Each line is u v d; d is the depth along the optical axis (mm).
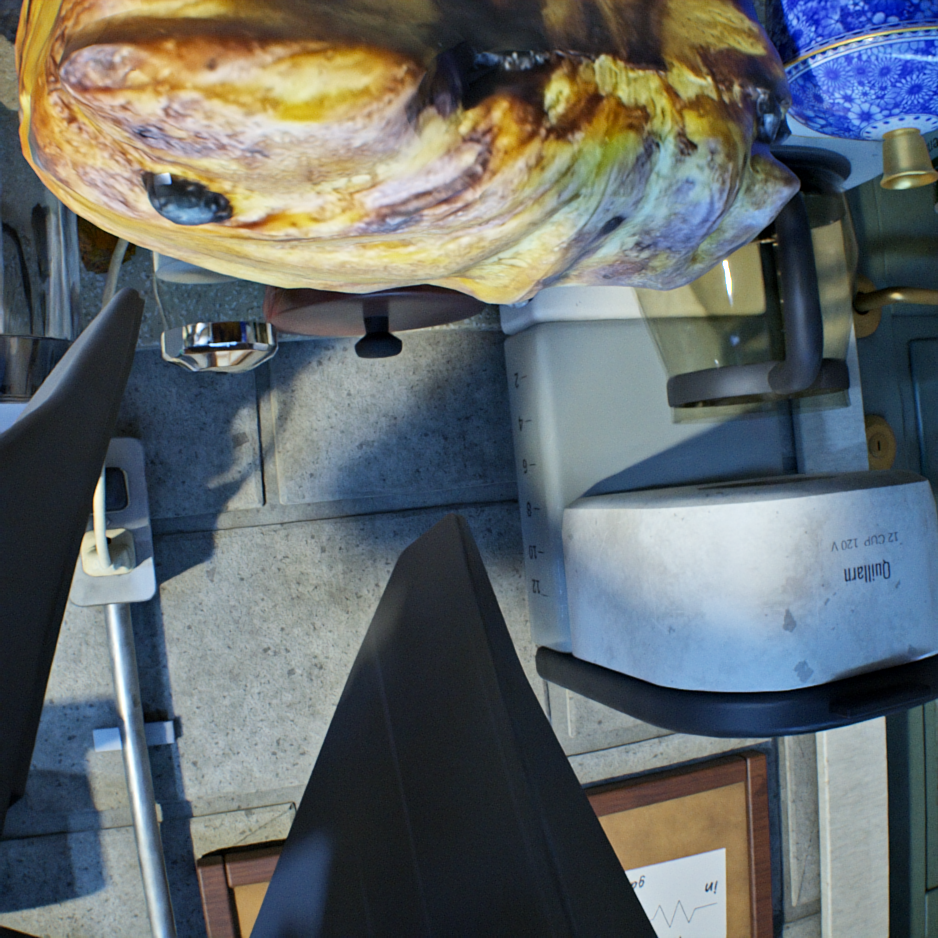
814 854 819
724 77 240
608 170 217
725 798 774
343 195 197
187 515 672
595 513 553
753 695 462
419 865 117
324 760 138
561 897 102
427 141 191
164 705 658
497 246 220
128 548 599
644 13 235
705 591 466
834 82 280
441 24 192
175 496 666
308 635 692
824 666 453
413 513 720
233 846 668
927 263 960
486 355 741
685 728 480
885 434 915
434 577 141
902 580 470
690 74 233
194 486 670
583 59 214
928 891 939
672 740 777
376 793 128
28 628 69
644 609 500
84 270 632
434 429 726
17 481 78
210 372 442
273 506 692
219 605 673
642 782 747
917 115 285
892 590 467
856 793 812
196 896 657
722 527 461
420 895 114
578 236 228
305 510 699
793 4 282
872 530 465
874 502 467
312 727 689
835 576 456
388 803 125
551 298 614
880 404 929
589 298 622
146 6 159
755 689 455
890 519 468
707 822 768
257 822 674
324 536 698
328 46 169
